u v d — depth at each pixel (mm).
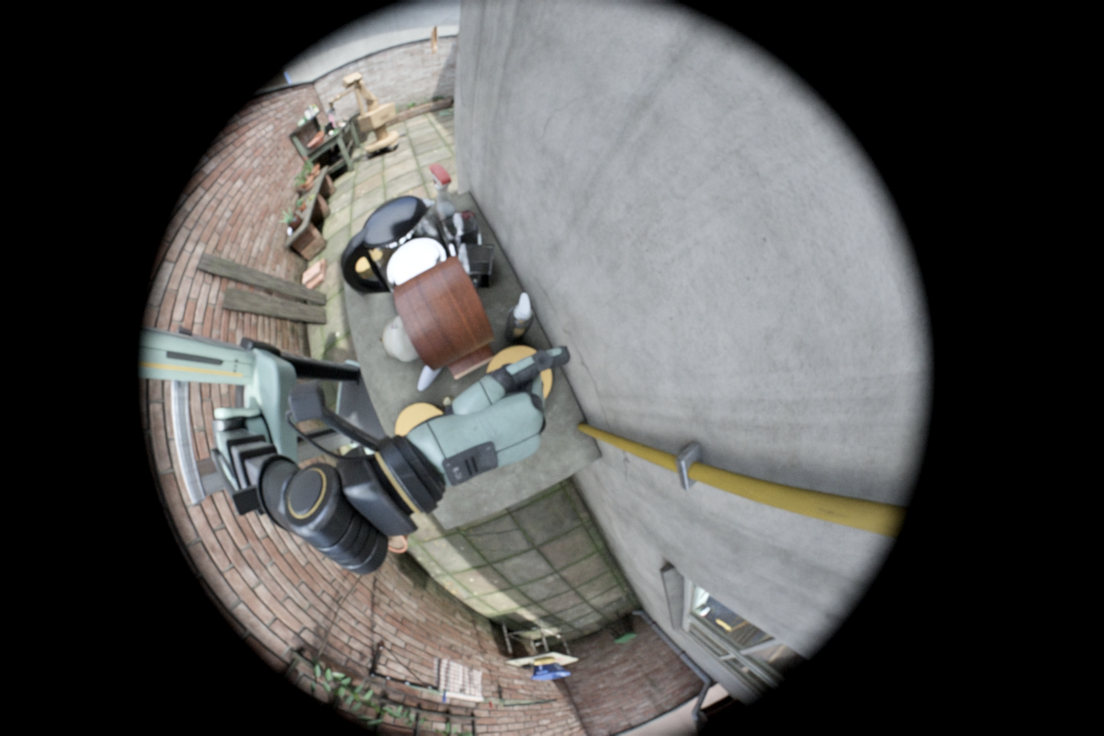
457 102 198
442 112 1386
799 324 56
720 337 133
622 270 209
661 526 353
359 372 950
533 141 178
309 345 1081
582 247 248
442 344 267
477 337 289
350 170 1079
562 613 1281
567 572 1337
